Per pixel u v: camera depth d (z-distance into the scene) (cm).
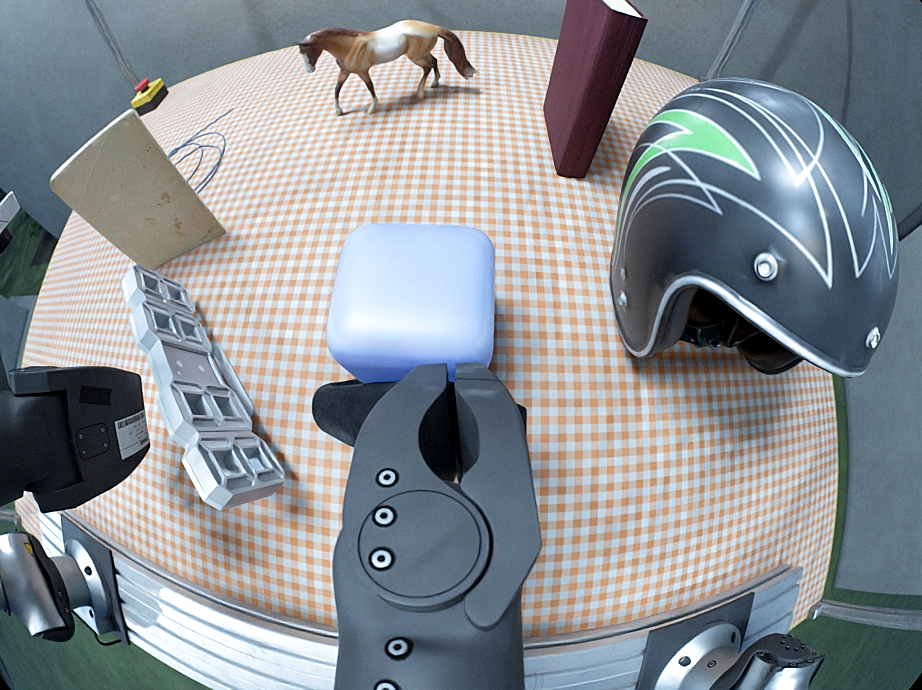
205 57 57.9
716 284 16.3
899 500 53.6
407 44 33.3
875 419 86.5
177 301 27.8
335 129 41.3
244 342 31.7
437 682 6.3
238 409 26.9
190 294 33.3
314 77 46.5
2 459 5.1
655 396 30.8
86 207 20.3
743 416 30.1
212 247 35.2
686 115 16.7
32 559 9.2
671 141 17.9
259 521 26.3
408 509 10.4
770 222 12.6
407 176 38.3
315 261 34.6
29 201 78.2
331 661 19.6
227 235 35.7
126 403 16.9
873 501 73.0
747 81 13.8
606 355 32.0
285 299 33.2
